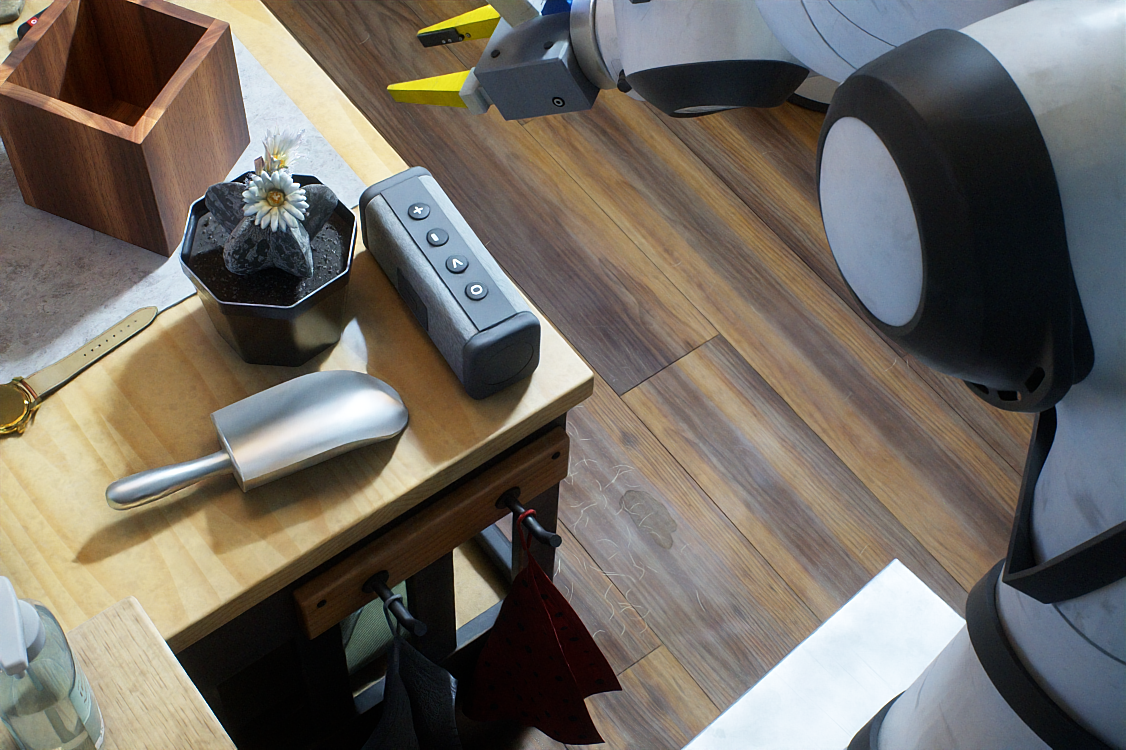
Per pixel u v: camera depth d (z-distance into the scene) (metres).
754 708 1.132
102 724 0.940
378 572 1.255
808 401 1.987
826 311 2.059
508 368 1.246
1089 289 0.511
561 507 1.899
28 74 1.262
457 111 2.212
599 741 1.503
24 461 1.222
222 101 1.309
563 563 1.862
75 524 1.196
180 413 1.249
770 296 2.068
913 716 0.706
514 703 1.545
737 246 2.108
